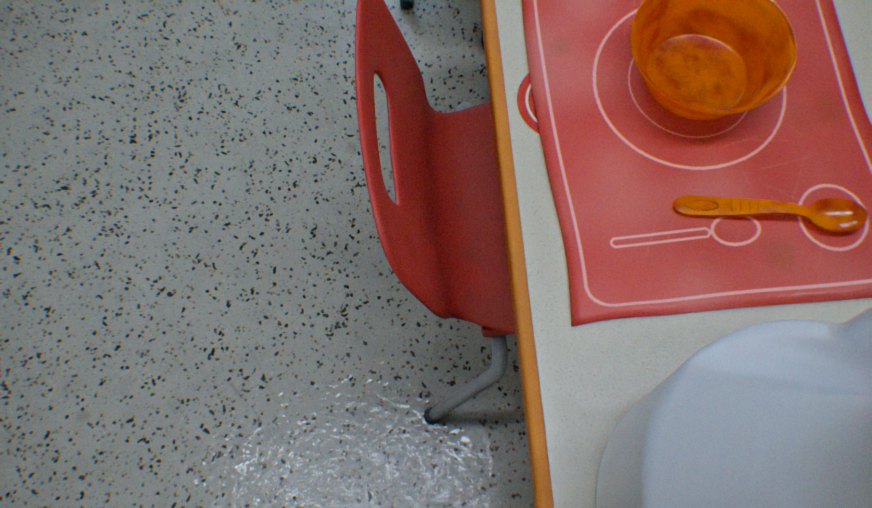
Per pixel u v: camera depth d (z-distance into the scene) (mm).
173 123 1205
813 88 621
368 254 1123
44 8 1286
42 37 1266
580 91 626
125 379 1071
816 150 603
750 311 563
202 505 1012
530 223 591
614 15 650
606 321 563
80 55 1252
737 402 354
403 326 1085
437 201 803
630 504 411
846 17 645
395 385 1057
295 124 1198
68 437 1047
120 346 1087
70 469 1032
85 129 1206
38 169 1185
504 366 813
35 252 1139
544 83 629
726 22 624
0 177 1182
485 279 803
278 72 1231
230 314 1098
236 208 1153
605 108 620
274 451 1032
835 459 299
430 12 1261
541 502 524
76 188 1172
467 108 872
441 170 828
